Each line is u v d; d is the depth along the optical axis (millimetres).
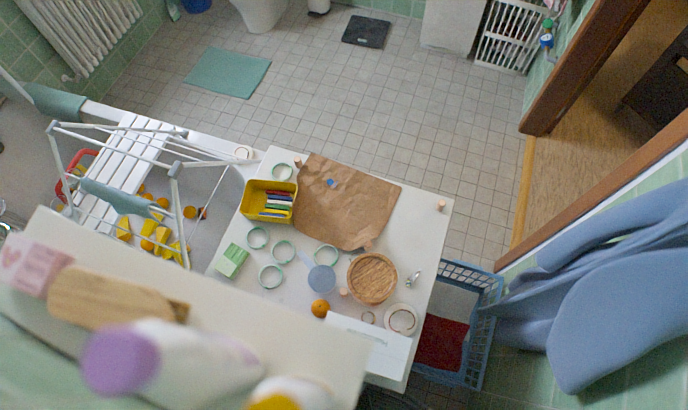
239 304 401
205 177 1723
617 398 648
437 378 1398
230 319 393
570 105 1917
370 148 2125
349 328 696
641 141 2185
